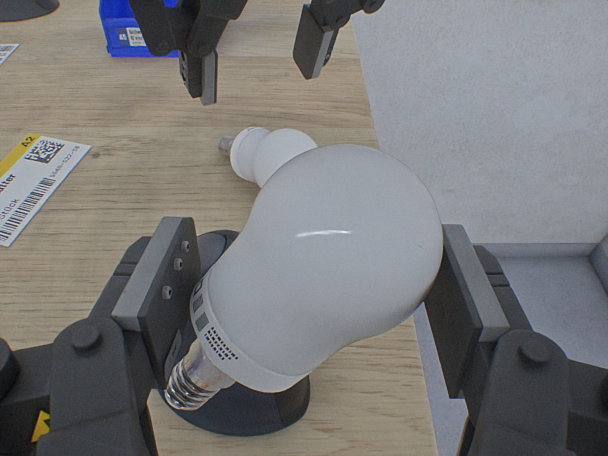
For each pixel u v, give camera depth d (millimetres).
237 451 197
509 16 792
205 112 357
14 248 263
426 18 796
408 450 200
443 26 808
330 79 395
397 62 867
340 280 81
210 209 290
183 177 308
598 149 1054
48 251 263
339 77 397
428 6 778
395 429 206
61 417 60
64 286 248
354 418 209
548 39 827
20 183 297
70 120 346
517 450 52
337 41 441
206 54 193
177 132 339
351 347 233
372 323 87
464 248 98
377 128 995
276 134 263
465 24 805
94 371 67
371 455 198
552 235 1327
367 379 222
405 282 84
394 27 809
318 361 101
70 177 305
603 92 923
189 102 365
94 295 245
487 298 84
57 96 367
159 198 295
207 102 224
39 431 72
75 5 484
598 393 70
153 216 285
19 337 226
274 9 484
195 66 203
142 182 304
